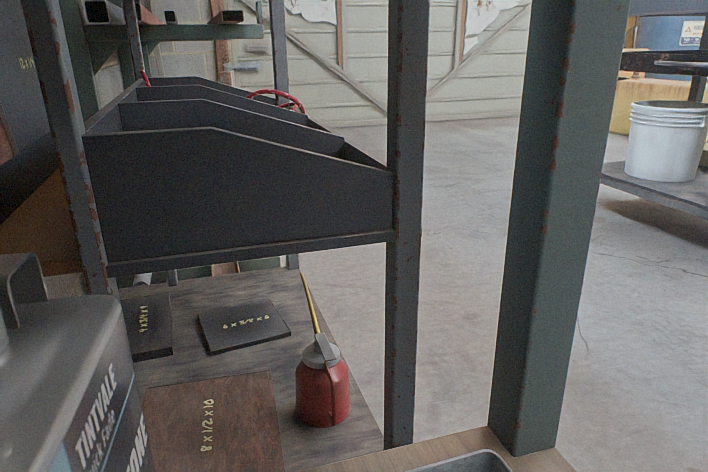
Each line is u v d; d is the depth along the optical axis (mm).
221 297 1146
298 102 910
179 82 1063
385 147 3397
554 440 499
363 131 3997
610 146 3315
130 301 1095
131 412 313
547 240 408
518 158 423
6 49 683
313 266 1632
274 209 467
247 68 3786
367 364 1136
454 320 1307
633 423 951
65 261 453
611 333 1239
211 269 1417
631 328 1259
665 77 4038
